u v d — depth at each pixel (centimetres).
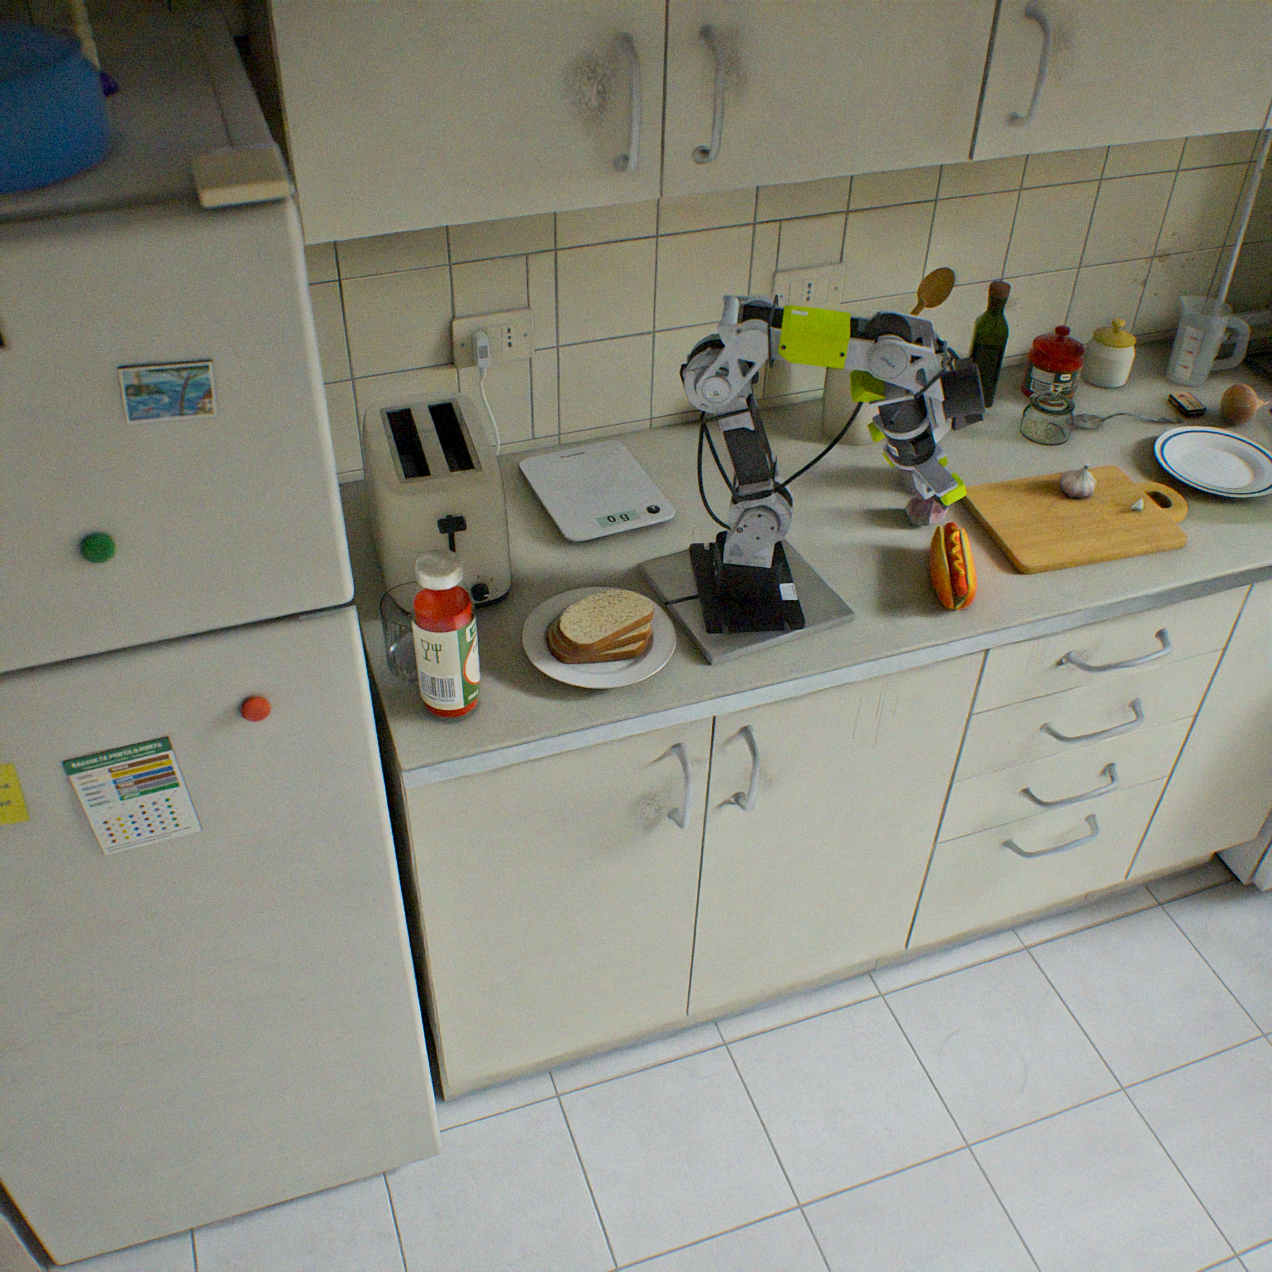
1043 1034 220.4
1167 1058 216.5
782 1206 197.1
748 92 137.8
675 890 182.5
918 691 172.2
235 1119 174.5
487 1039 190.9
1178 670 190.3
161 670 123.2
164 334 102.6
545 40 127.4
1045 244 206.0
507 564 166.4
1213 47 153.3
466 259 175.2
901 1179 200.4
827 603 167.6
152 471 109.8
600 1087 212.7
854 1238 193.1
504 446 196.4
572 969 186.5
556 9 125.8
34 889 135.6
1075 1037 219.9
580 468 190.7
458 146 131.3
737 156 142.2
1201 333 207.9
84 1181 172.3
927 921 212.2
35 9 139.4
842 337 141.3
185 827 136.8
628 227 180.2
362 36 121.5
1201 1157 202.6
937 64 143.0
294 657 127.6
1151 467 195.6
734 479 159.6
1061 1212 196.0
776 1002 225.3
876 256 196.8
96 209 101.0
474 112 129.6
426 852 159.8
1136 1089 212.1
